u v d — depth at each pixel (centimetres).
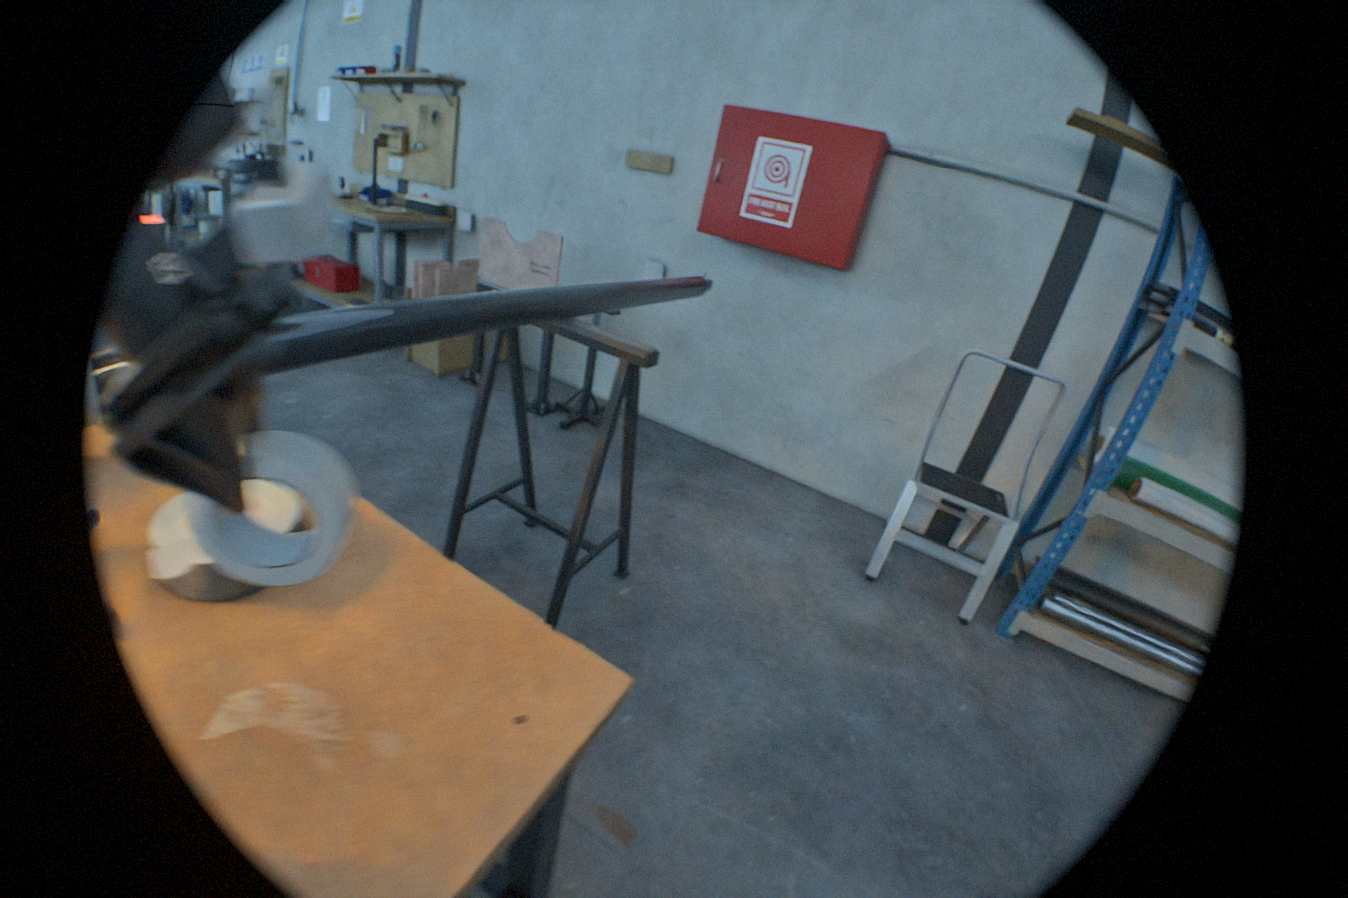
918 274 233.4
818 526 256.9
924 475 219.6
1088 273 198.5
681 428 323.5
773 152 227.4
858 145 209.7
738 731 145.4
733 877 108.8
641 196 287.7
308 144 420.8
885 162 224.5
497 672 45.1
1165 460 181.3
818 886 109.3
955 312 230.7
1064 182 192.2
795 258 258.5
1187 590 209.4
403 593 50.6
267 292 23.6
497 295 114.7
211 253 20.0
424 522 198.2
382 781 34.2
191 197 583.6
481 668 45.0
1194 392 188.4
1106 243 191.3
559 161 305.5
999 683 180.4
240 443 23.9
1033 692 178.5
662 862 109.4
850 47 214.4
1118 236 187.9
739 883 107.8
